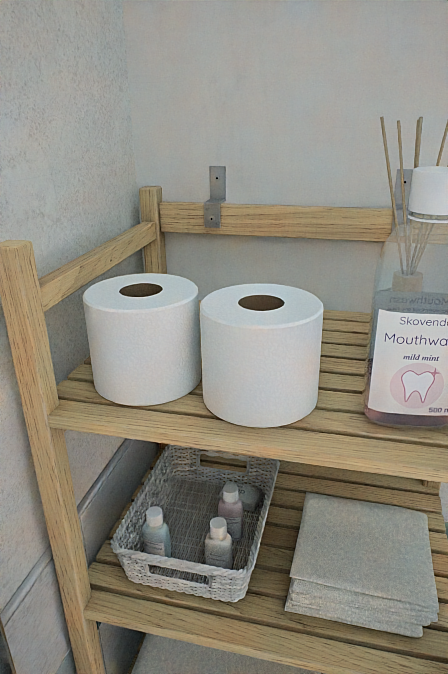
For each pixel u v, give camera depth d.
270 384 0.445
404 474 0.419
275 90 0.645
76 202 0.585
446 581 0.623
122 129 0.679
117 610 0.594
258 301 0.495
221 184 0.706
